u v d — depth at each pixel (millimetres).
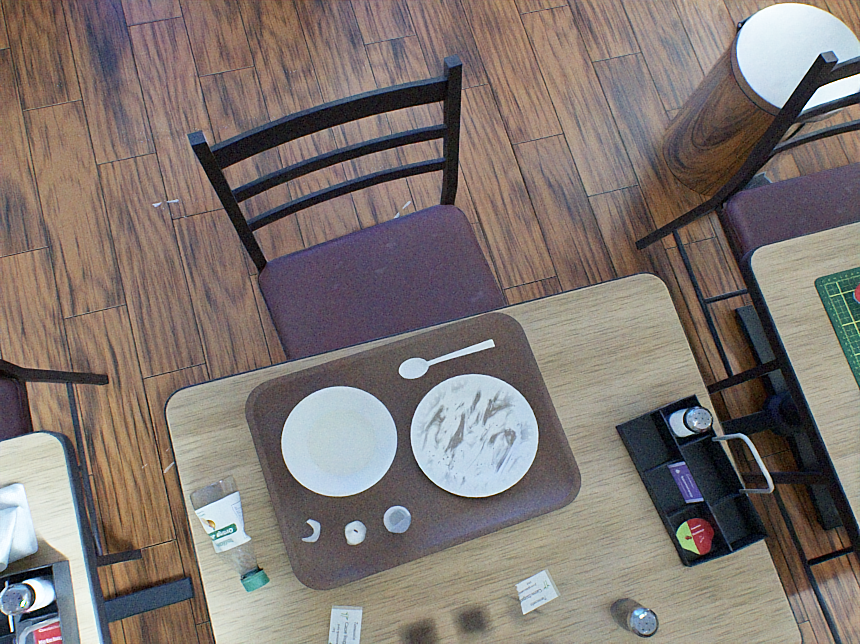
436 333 1024
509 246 1875
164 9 1966
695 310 1871
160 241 1809
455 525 974
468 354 1037
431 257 1345
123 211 1820
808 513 1766
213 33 1960
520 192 1914
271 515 967
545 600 966
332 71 1959
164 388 1722
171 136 1879
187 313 1770
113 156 1854
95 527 1445
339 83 1952
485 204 1899
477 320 1033
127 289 1773
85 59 1913
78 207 1814
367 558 954
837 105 1242
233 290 1792
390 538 968
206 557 949
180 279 1789
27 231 1789
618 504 1005
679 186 1954
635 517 1002
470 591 963
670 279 1887
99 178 1838
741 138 1669
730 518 1007
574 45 2036
